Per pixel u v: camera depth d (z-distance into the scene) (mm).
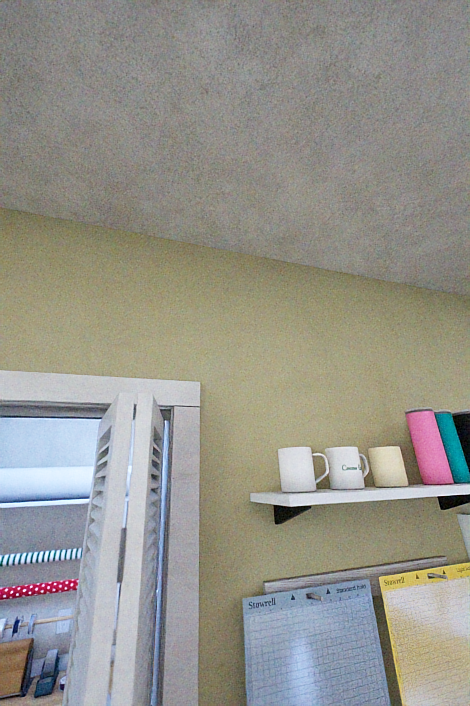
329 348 1058
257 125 708
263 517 782
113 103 656
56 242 897
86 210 908
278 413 905
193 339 913
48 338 788
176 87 634
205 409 843
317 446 903
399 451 800
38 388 721
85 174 803
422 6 537
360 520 857
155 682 653
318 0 526
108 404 765
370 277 1267
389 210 950
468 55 603
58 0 515
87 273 890
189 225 975
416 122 715
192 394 829
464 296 1421
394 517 892
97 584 440
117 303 883
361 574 784
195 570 680
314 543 796
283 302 1074
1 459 2037
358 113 692
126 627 433
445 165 817
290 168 809
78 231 934
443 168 825
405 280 1296
